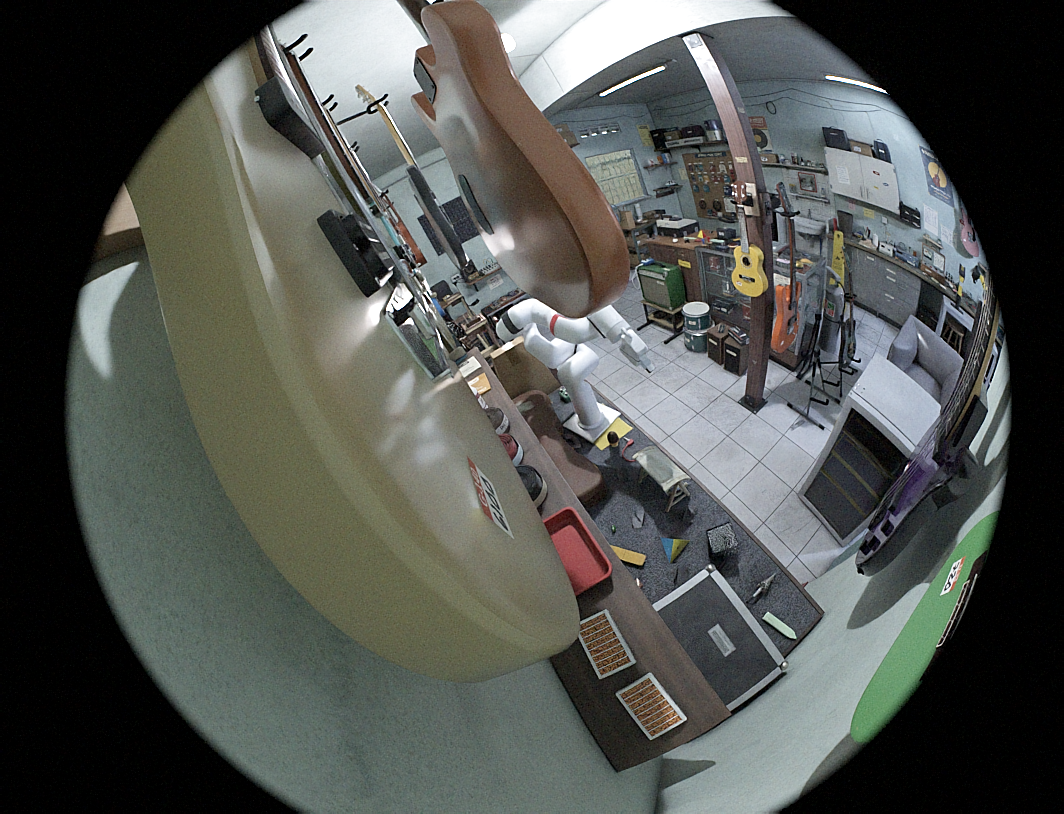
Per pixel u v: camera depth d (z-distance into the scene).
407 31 0.332
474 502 0.093
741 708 0.286
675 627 0.500
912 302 0.976
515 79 0.136
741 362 1.954
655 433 2.036
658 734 0.179
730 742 0.175
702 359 2.351
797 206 2.109
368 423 0.056
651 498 0.912
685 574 0.688
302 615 0.096
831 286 1.422
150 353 0.053
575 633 0.091
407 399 0.091
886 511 0.244
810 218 2.004
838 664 0.148
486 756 0.101
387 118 0.591
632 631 0.323
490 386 0.917
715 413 1.924
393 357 0.101
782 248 1.509
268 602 0.081
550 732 0.177
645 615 0.334
